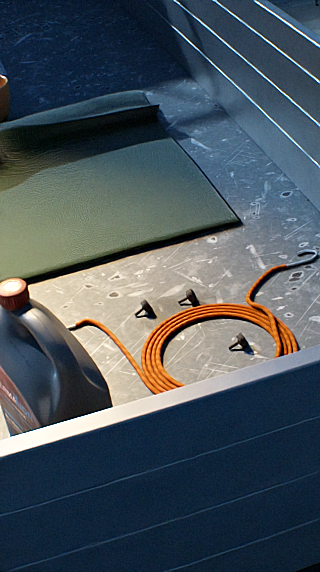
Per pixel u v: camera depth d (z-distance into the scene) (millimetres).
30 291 1629
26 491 846
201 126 2094
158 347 1452
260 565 1049
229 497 951
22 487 841
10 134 1999
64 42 2652
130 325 1521
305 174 1757
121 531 926
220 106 2173
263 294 1553
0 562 895
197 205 1786
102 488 873
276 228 1715
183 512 941
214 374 1402
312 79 1585
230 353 1438
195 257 1663
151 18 2554
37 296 1615
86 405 1119
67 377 1084
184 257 1667
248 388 862
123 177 1915
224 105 2131
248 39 1844
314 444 946
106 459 856
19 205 1866
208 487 930
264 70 1809
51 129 2028
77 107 2135
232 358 1428
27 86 2403
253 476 943
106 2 2927
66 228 1770
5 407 1217
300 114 1688
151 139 2042
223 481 932
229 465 920
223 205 1783
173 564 990
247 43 1857
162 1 2391
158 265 1654
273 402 886
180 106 2195
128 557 956
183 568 996
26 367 1119
